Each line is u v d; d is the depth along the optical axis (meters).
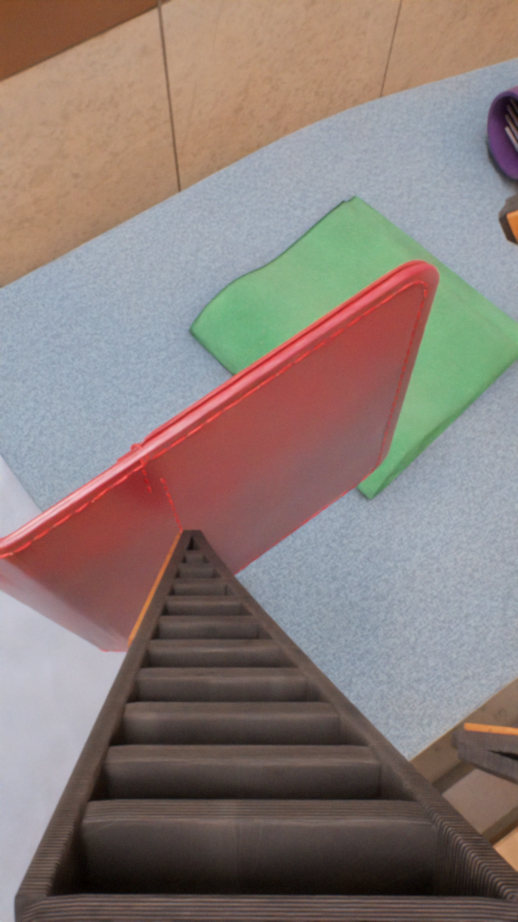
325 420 0.181
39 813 0.367
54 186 0.506
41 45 0.414
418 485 0.427
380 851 0.064
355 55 0.580
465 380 0.442
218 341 0.440
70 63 0.436
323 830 0.064
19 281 0.469
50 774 0.373
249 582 0.407
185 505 0.167
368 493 0.412
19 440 0.433
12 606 0.400
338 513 0.421
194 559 0.146
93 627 0.197
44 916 0.053
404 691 0.389
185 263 0.475
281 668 0.093
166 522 0.168
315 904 0.053
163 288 0.468
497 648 0.397
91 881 0.065
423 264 0.147
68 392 0.444
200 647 0.101
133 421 0.438
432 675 0.392
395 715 0.385
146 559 0.179
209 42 0.484
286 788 0.073
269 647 0.100
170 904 0.054
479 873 0.058
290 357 0.140
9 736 0.379
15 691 0.386
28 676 0.388
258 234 0.483
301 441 0.182
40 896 0.055
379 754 0.073
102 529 0.148
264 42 0.512
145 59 0.465
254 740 0.083
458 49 0.654
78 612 0.179
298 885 0.065
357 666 0.393
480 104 0.522
